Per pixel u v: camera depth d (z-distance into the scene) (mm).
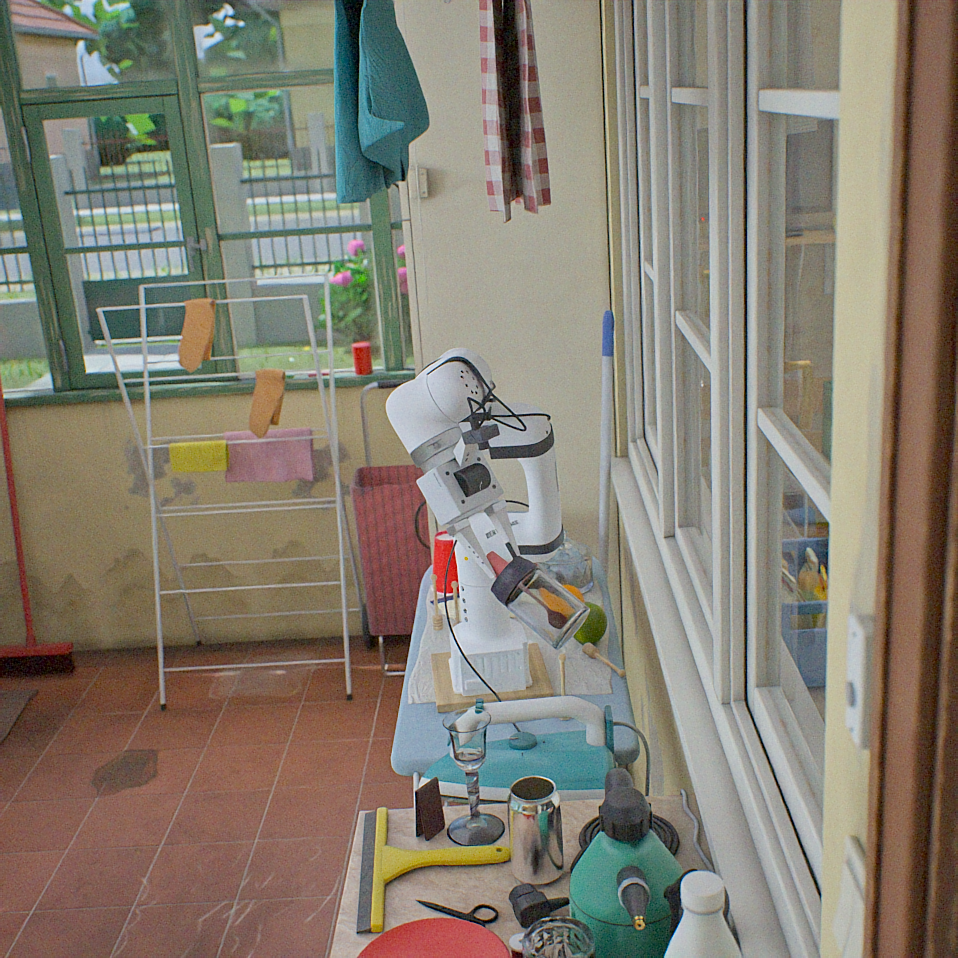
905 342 623
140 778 3553
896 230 612
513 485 2934
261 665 3937
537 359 2837
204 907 2964
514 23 1382
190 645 4402
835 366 818
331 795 3402
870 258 722
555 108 2661
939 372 587
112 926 2918
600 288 2784
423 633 2277
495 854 1556
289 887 3018
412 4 2597
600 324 2810
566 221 2737
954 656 626
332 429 3943
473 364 1675
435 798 1619
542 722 1935
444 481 1607
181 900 2996
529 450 1845
